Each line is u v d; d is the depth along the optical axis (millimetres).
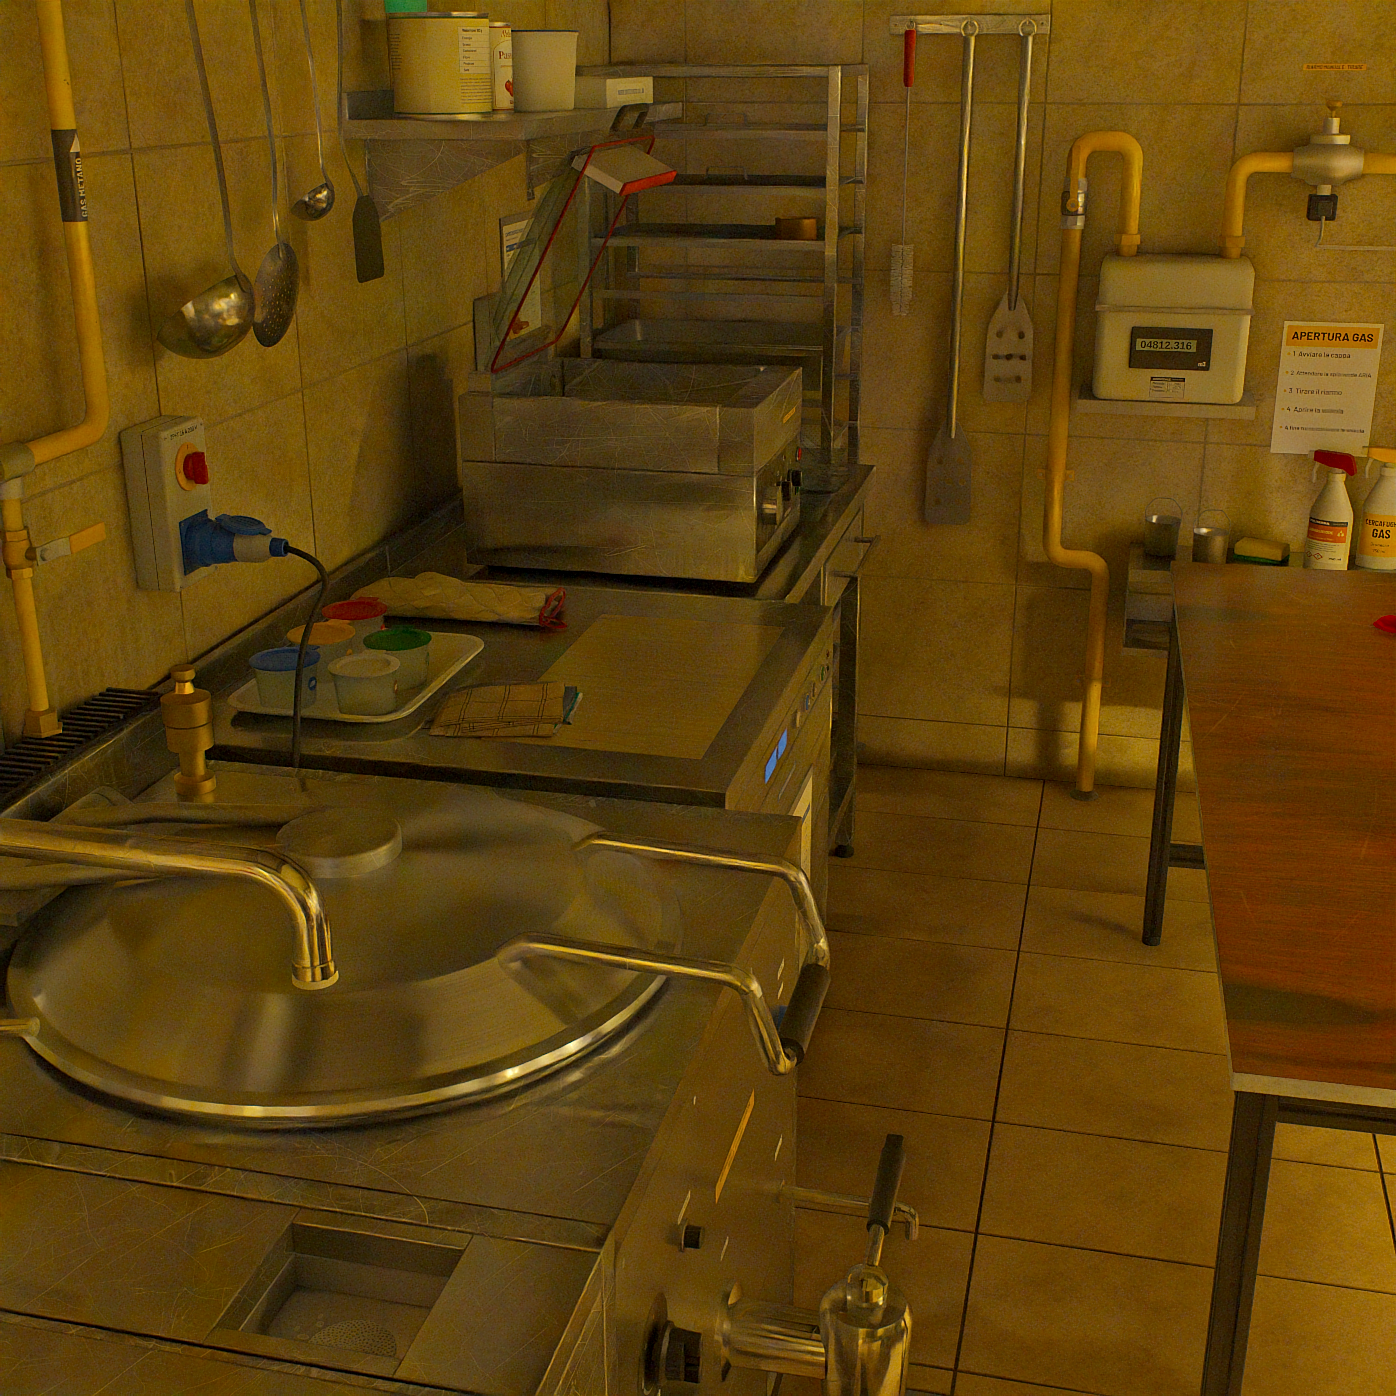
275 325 2375
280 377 2603
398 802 1841
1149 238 3910
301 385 2676
